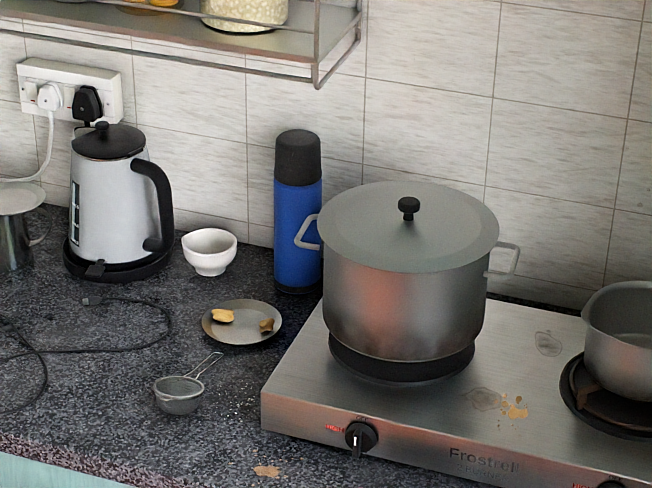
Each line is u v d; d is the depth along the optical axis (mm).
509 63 1937
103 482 1818
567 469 1655
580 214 2019
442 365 1815
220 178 2216
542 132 1974
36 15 1940
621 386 1688
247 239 2260
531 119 1969
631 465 1647
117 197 2090
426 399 1755
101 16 1934
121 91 2195
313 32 1799
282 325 2052
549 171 2001
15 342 2003
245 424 1844
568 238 2047
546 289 2105
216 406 1877
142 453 1788
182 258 2216
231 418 1854
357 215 1771
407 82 2009
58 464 1817
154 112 2196
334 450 1799
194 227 2286
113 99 2166
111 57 2172
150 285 2144
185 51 2117
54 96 2175
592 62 1893
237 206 2233
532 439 1687
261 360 1973
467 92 1983
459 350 1769
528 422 1717
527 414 1731
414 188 1840
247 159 2179
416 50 1978
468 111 1998
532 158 2000
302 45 1852
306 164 2007
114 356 1976
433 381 1783
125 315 2069
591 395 1762
